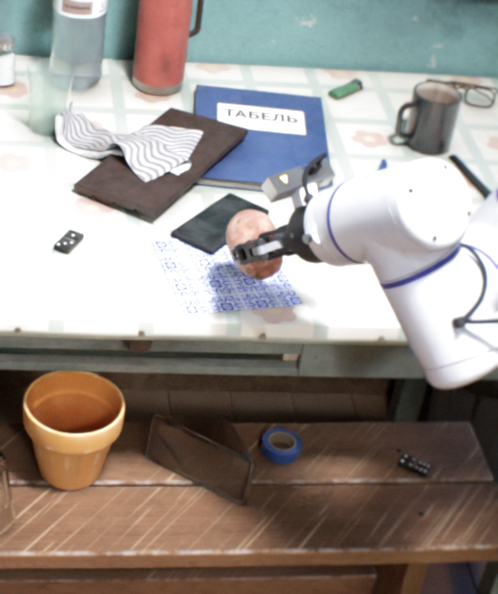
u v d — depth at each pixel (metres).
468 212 1.458
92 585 2.069
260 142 2.149
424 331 1.492
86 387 1.976
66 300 1.800
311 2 2.358
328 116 2.273
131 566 1.873
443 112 2.141
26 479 1.962
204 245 1.909
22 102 2.237
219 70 2.384
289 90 2.341
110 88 2.300
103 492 1.951
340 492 1.982
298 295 1.845
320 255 1.586
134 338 1.787
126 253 1.899
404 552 1.900
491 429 2.574
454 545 1.906
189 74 2.363
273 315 1.804
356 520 1.936
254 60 2.418
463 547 1.906
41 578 2.059
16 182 2.032
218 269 1.880
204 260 1.896
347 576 2.103
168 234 1.945
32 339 1.862
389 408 2.805
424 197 1.431
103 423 1.971
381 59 2.427
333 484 2.005
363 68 2.436
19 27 2.362
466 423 2.127
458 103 2.144
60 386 1.975
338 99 2.326
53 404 1.978
